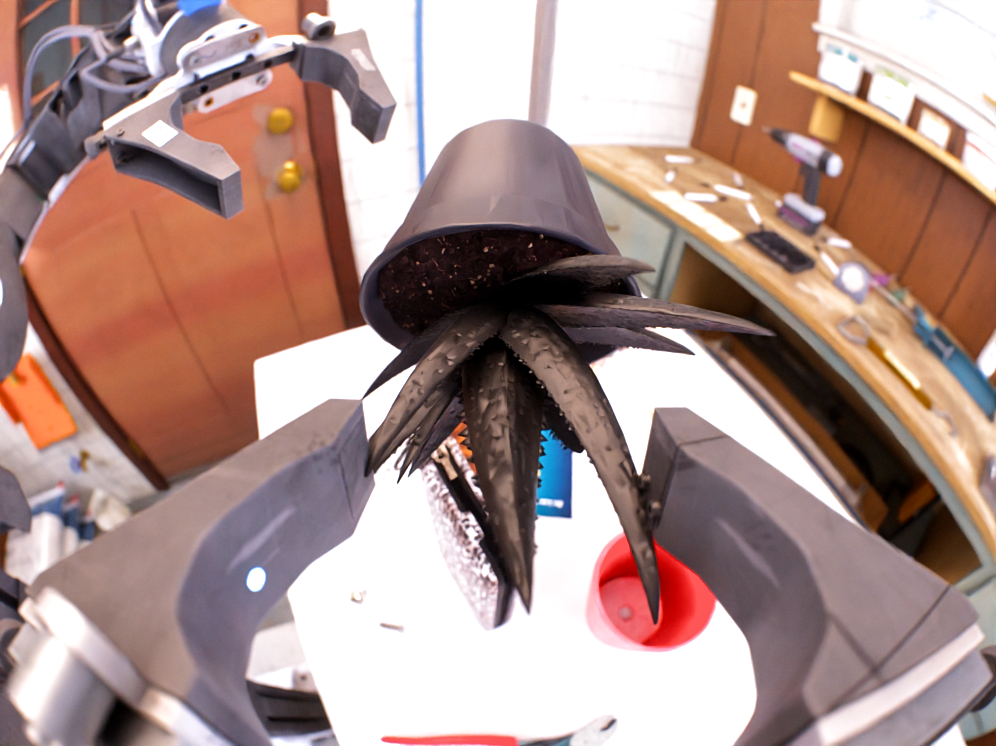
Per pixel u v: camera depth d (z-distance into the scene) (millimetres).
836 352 549
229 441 1244
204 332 958
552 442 488
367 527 404
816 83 610
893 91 463
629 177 904
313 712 394
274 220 873
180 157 117
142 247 713
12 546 603
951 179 488
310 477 76
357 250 1040
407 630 335
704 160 1130
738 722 264
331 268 1041
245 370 1104
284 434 81
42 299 588
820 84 602
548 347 129
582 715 285
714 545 74
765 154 1001
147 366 908
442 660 318
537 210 131
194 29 121
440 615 348
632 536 94
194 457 1204
